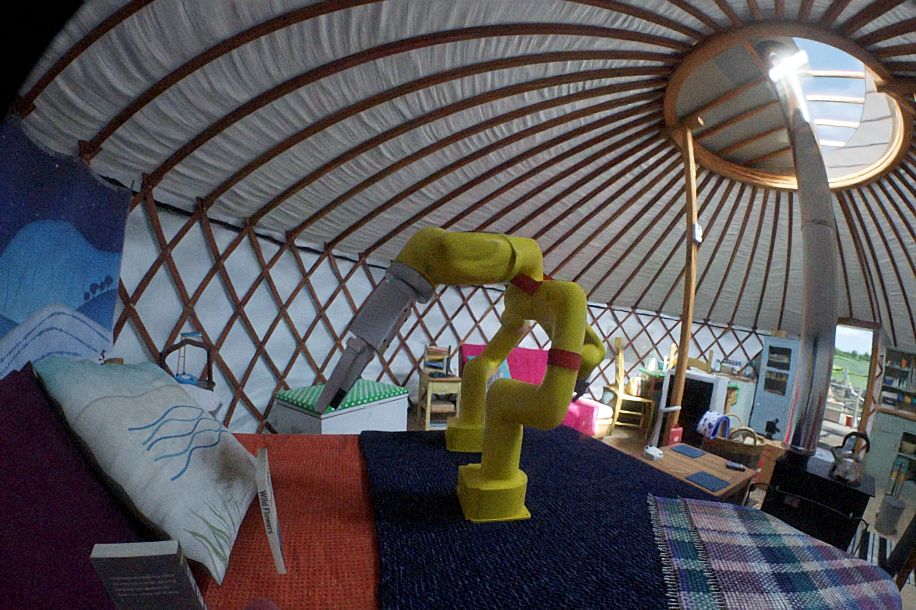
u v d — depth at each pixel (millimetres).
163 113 399
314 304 2266
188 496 282
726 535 551
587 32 837
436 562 481
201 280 1183
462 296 3794
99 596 91
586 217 2928
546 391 549
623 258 3587
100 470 181
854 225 1575
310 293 2204
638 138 1878
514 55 995
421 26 675
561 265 3756
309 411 1693
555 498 747
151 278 792
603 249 3478
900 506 946
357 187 1687
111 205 420
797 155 888
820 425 1000
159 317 921
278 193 1368
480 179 2094
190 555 244
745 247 2837
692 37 800
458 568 474
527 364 3384
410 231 2554
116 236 495
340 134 1171
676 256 3423
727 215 2581
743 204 2350
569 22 794
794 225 2165
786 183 1808
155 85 270
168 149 566
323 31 519
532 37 878
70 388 156
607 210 2858
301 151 1143
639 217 2881
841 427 4738
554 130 1751
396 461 855
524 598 418
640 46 968
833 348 944
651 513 683
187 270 1062
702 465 1474
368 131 1251
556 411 555
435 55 877
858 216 1417
